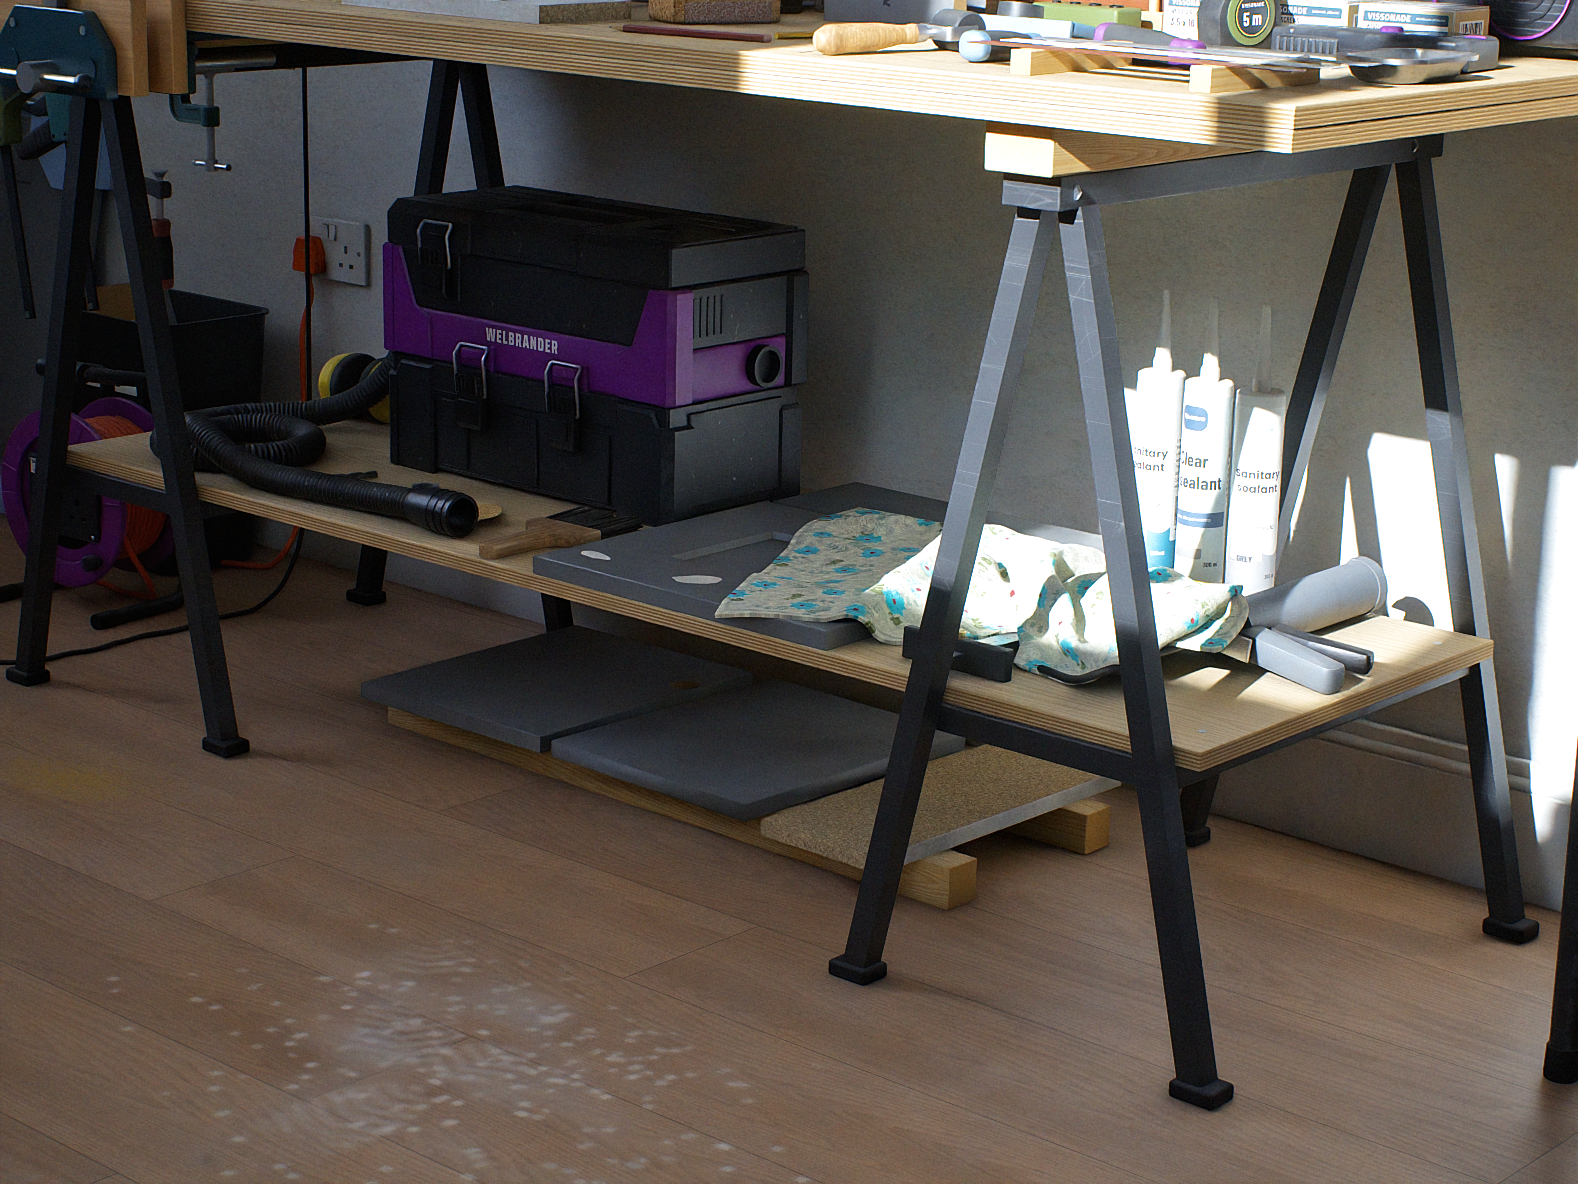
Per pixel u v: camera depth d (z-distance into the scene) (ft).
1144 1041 8.830
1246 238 10.364
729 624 9.462
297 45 11.574
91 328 13.615
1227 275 10.443
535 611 13.076
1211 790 10.453
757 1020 8.916
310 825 10.491
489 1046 8.690
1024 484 11.209
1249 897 10.009
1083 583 9.339
